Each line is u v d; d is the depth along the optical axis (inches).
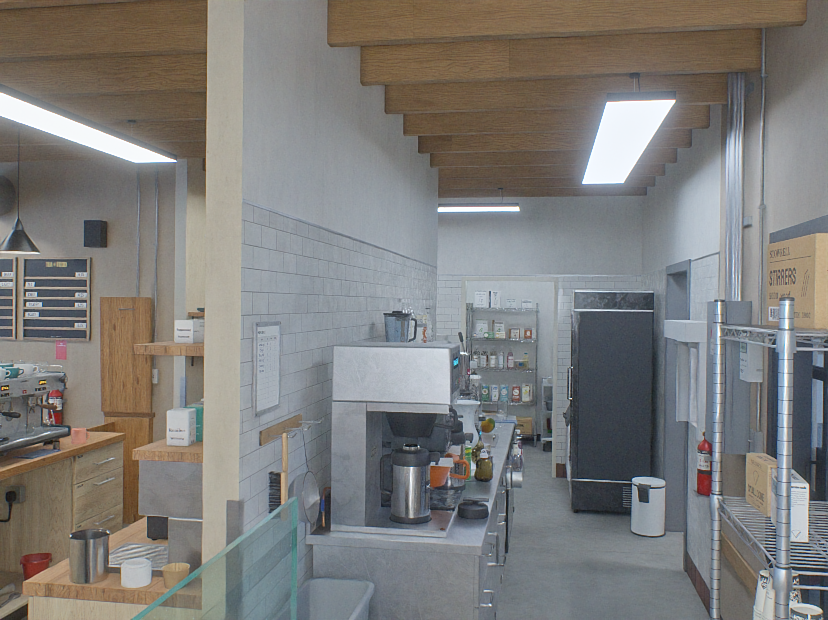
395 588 122.08
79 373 259.96
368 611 117.75
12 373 176.24
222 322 97.14
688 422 214.21
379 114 174.98
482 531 126.85
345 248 146.83
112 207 257.67
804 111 120.78
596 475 271.58
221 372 97.19
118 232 257.35
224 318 97.09
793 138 126.01
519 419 404.30
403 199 205.60
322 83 130.50
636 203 324.47
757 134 147.67
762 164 141.60
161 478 104.54
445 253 338.09
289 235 114.73
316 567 124.24
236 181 96.75
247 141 98.21
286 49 112.37
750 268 151.48
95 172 258.65
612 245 326.19
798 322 67.96
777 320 73.16
